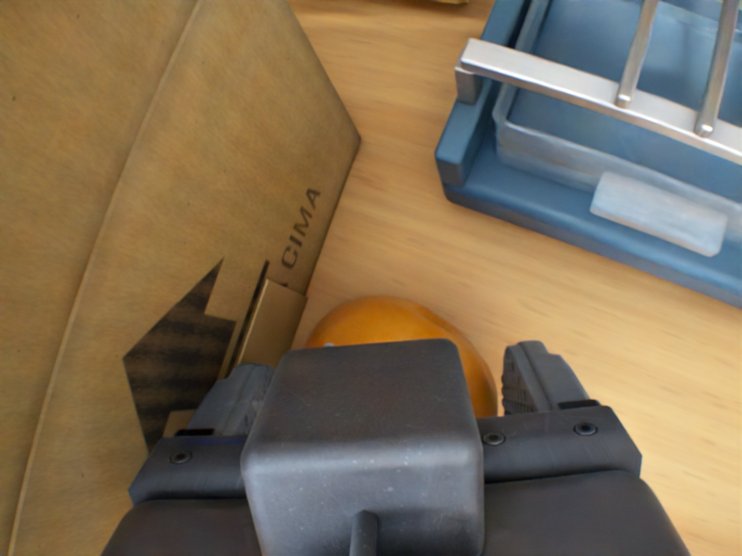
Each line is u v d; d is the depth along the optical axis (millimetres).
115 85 97
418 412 80
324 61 251
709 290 191
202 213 142
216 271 158
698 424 203
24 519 106
